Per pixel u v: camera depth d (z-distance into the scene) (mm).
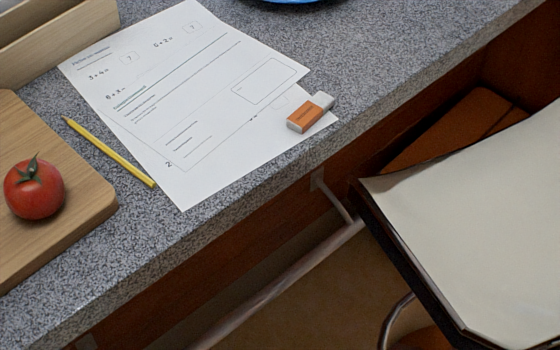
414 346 1569
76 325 661
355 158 1601
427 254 889
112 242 698
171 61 867
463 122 1723
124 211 722
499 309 852
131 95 830
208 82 842
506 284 892
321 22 915
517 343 749
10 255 663
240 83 840
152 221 714
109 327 1295
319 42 889
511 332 827
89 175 727
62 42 852
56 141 758
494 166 1023
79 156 744
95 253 689
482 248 932
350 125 811
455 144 1676
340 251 1760
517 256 929
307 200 1556
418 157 1651
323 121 801
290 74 850
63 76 855
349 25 911
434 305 839
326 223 1713
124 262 683
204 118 804
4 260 660
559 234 955
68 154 746
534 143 1049
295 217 1565
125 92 833
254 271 1593
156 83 842
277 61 865
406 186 977
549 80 1656
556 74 1629
